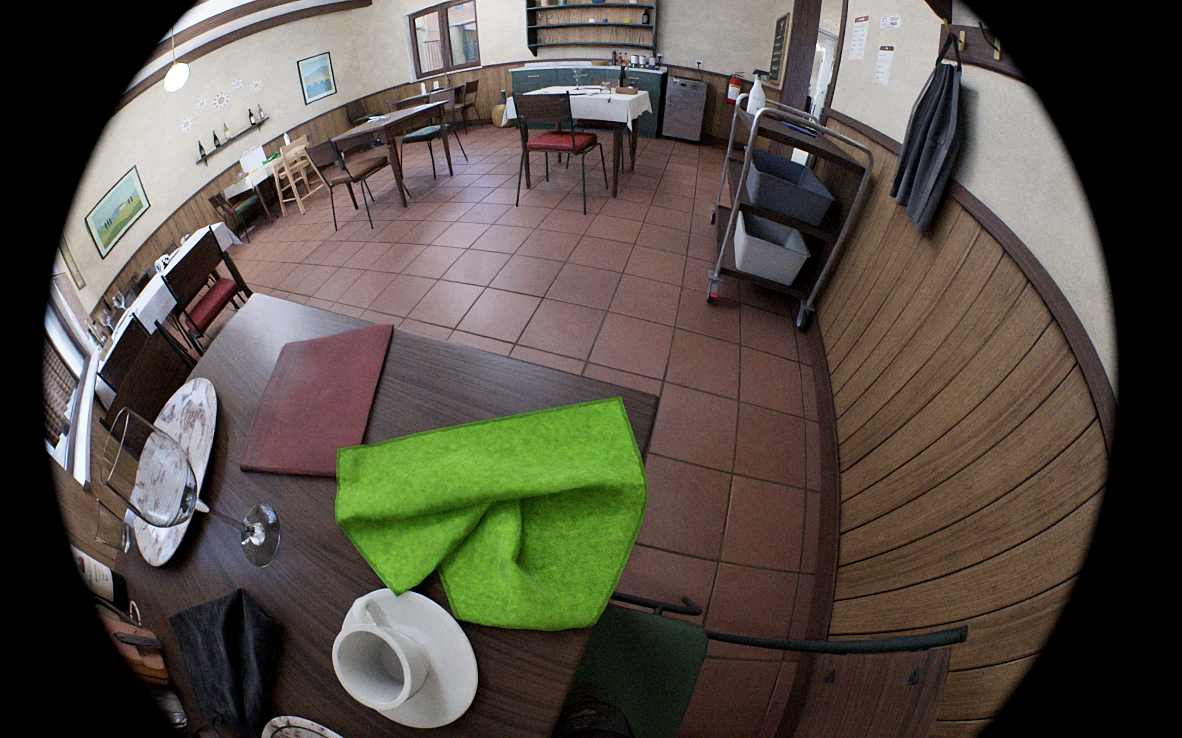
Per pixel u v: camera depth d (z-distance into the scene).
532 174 2.533
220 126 1.647
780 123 1.213
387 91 3.777
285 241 2.242
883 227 0.789
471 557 0.228
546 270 1.660
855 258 1.008
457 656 0.173
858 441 0.834
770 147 2.404
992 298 0.314
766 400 1.199
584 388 0.325
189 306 1.843
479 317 1.461
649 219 2.011
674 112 3.081
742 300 1.548
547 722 0.151
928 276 0.561
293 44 1.838
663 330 1.412
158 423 0.253
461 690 0.156
